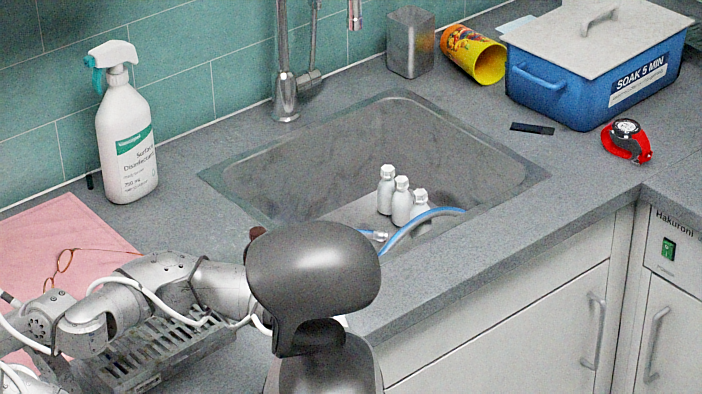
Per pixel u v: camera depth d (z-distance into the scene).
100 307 1.471
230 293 1.535
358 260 1.292
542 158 2.150
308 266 1.278
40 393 1.216
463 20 2.563
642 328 2.252
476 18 2.573
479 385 2.078
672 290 2.154
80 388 1.548
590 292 2.172
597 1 2.360
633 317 2.260
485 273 1.912
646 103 2.294
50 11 1.941
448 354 1.981
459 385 2.039
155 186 2.085
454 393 2.040
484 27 2.540
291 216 2.277
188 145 2.195
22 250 1.954
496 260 1.923
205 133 2.227
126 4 2.027
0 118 1.967
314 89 2.347
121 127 1.974
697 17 2.571
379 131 2.338
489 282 1.929
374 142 2.340
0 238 1.980
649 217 2.136
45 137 2.038
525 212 2.023
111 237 1.979
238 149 2.183
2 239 1.978
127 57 1.952
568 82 2.176
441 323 1.930
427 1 2.475
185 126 2.219
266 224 2.002
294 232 1.306
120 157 2.000
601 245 2.134
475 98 2.314
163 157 2.166
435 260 1.925
